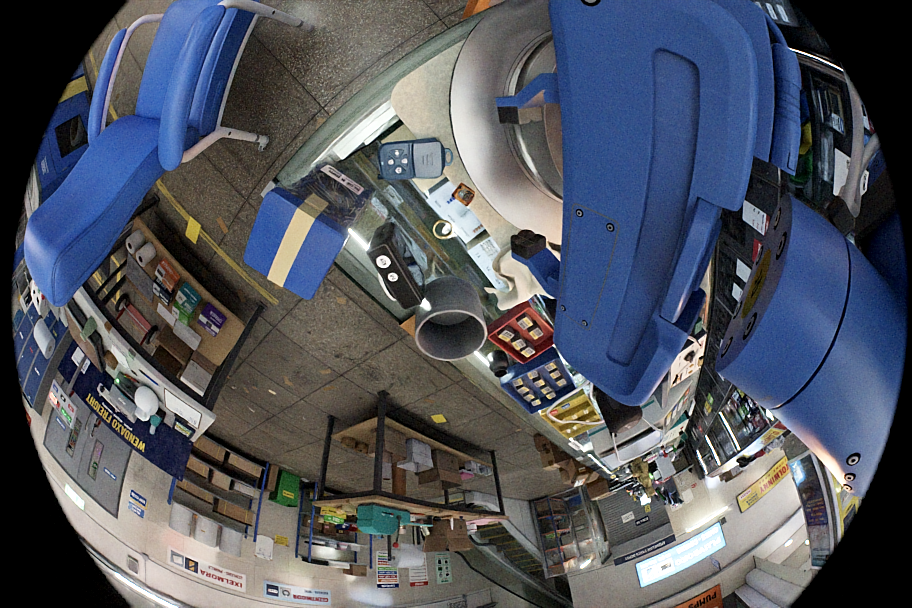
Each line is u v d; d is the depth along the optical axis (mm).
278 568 2284
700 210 61
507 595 4892
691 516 3814
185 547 1265
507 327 382
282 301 1445
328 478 3489
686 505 4118
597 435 646
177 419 841
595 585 3979
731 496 3349
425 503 1685
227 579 1434
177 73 224
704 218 60
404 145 228
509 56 175
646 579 3293
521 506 5195
